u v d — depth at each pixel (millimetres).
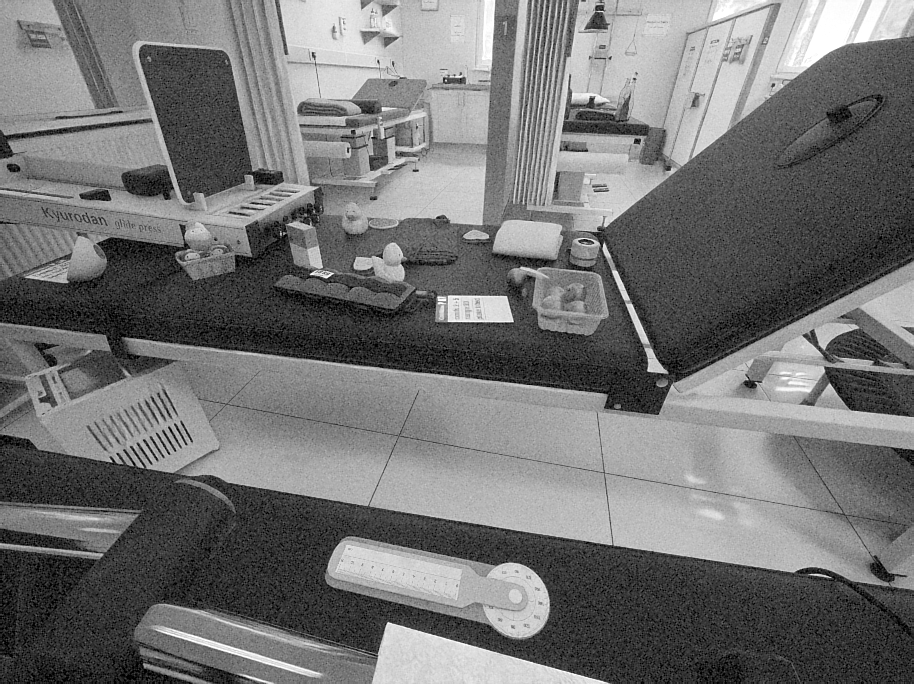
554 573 360
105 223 946
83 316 773
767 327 553
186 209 978
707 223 783
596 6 2897
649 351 1553
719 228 741
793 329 548
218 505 128
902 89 615
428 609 330
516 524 941
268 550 371
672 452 1130
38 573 133
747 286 591
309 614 328
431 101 5566
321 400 1289
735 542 909
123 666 96
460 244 1065
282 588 344
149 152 1954
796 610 334
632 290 828
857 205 537
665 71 4822
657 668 300
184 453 1032
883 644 313
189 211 968
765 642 314
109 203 944
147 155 1940
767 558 878
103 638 94
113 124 1865
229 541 378
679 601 340
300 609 331
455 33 5061
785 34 4398
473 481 1040
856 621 327
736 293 599
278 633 107
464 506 978
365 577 348
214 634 102
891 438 624
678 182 994
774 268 575
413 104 3828
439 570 354
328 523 396
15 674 126
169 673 99
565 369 654
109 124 1846
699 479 1054
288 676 99
